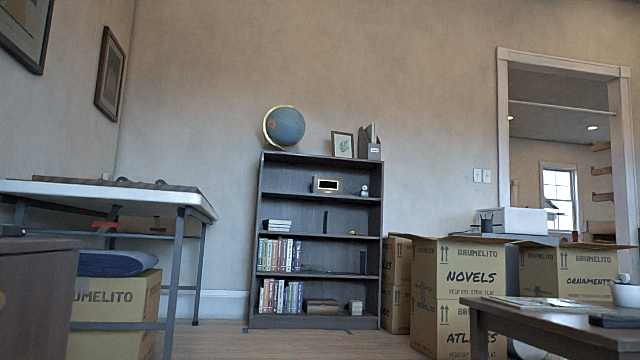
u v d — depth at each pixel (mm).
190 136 3033
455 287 2144
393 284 2728
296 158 2942
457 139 3453
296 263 2837
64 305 1012
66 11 1964
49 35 1818
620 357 804
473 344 1287
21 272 794
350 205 3151
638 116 3850
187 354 1991
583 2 3909
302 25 3324
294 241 2855
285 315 2679
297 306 2782
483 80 3580
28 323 837
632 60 3927
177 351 2032
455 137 3452
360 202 3107
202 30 3159
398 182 3299
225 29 3195
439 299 2117
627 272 3627
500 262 2213
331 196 2847
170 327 1522
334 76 3317
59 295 978
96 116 2468
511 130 8545
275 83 3213
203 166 3021
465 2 3653
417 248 2384
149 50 3060
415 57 3482
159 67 3058
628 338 796
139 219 2887
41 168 1841
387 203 3257
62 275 986
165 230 2643
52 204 1789
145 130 2977
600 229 4227
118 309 1568
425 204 3318
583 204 9104
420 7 3558
